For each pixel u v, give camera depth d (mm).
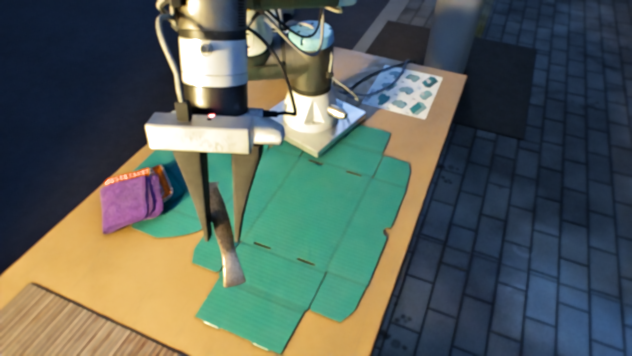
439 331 1416
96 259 722
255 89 1087
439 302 1490
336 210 801
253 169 445
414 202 821
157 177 822
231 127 367
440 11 2268
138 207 766
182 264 717
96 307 661
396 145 939
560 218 1772
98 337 624
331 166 885
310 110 907
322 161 896
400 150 928
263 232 763
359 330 639
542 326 1432
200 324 643
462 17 2225
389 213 797
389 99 1061
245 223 777
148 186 802
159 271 707
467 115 2249
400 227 778
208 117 380
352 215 793
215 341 625
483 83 2467
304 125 921
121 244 744
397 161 898
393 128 981
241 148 376
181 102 362
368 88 1096
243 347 619
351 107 1001
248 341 625
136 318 649
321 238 755
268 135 427
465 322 1439
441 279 1555
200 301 670
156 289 684
